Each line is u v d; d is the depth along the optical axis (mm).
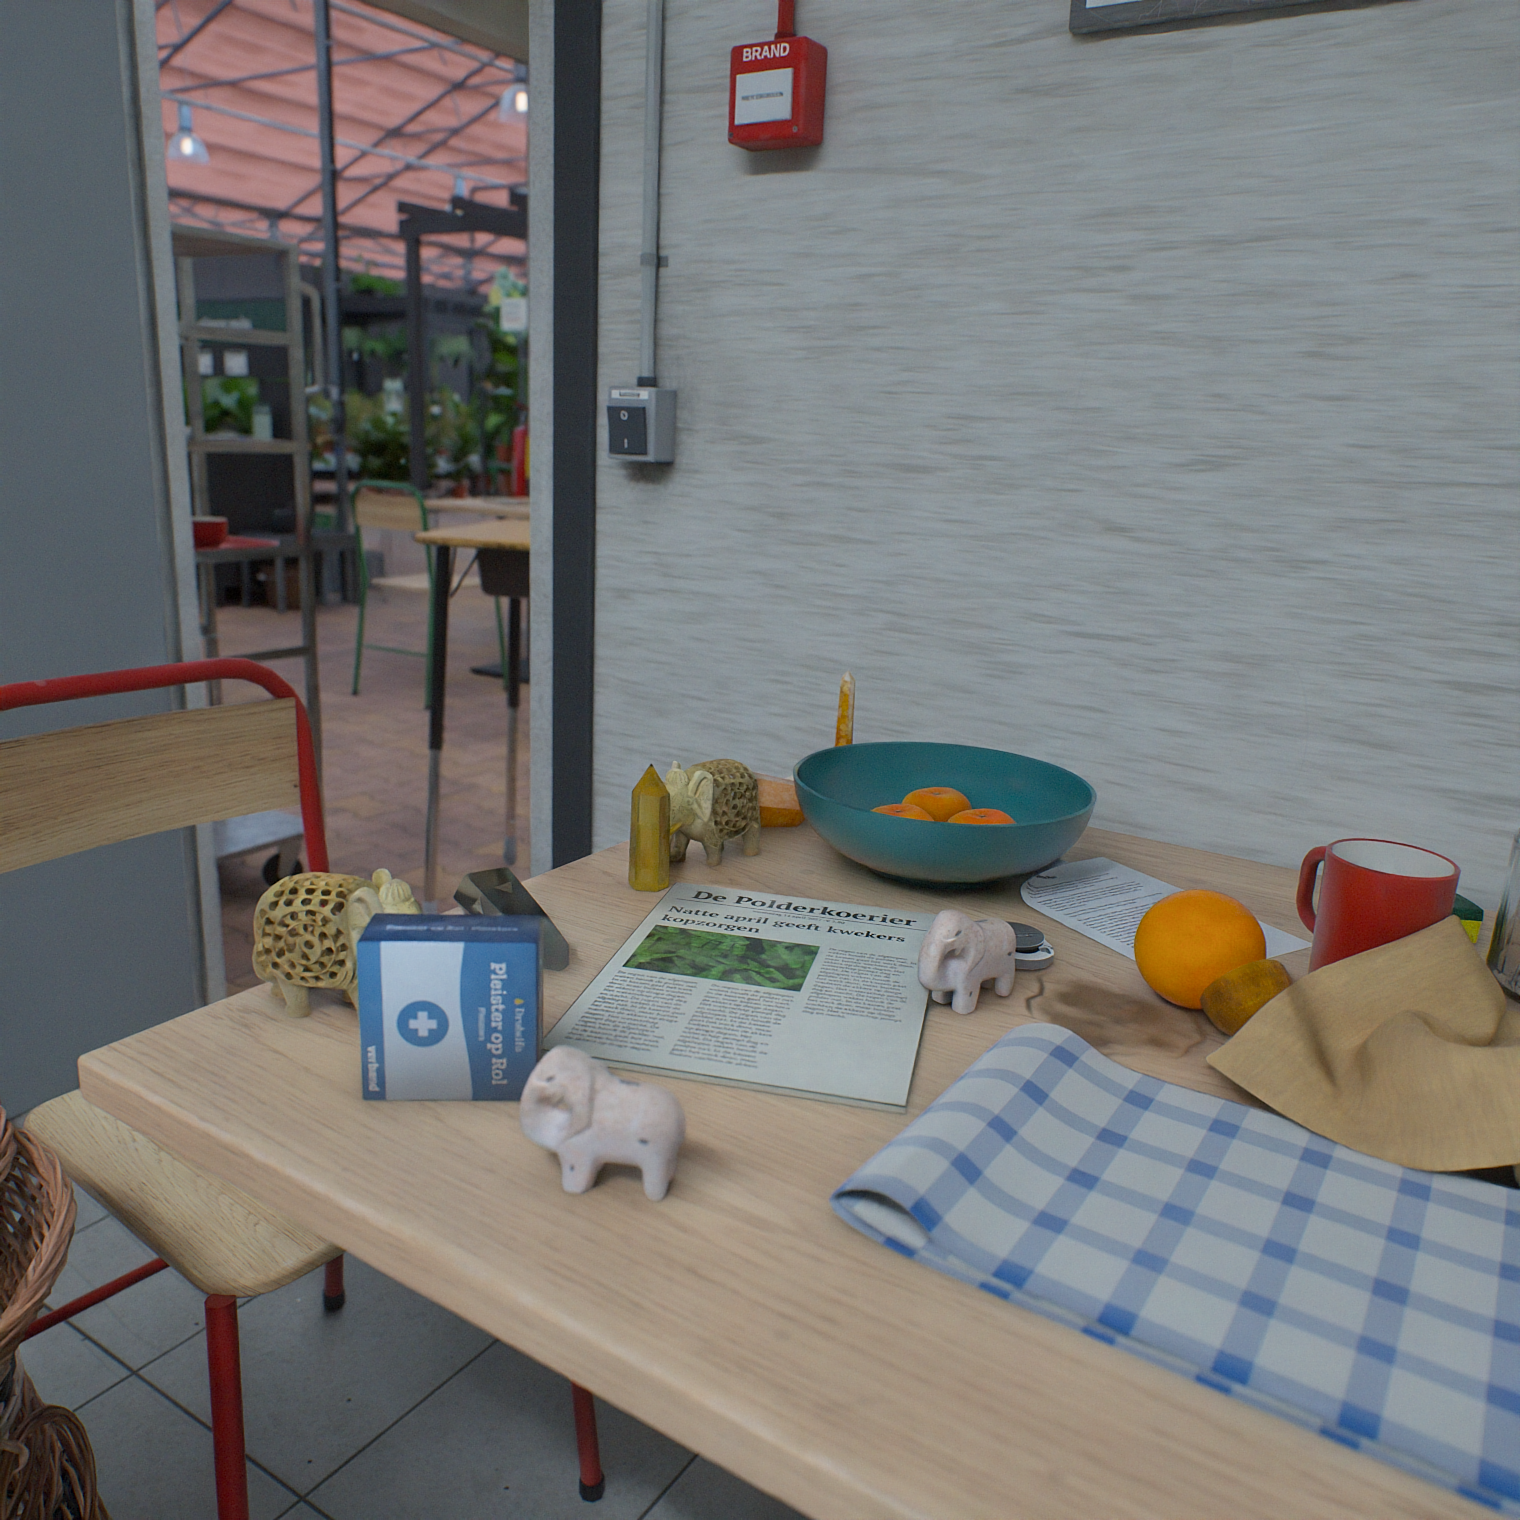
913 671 1263
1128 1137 633
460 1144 610
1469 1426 451
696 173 1288
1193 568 1094
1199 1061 728
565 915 899
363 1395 1410
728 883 977
